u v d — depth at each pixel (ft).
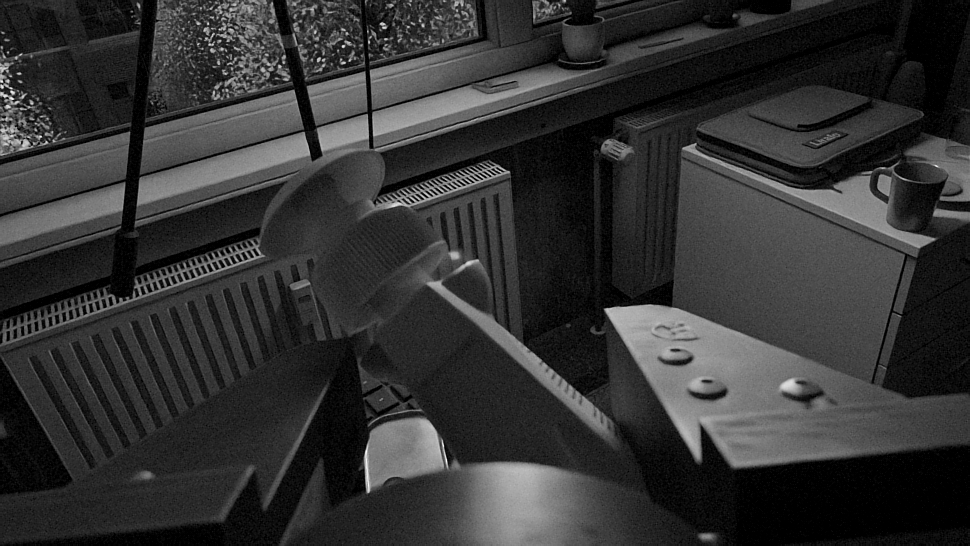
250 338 4.712
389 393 2.099
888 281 4.115
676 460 0.348
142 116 2.746
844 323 4.493
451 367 0.476
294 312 4.795
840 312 4.490
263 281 4.596
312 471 0.388
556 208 6.155
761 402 0.355
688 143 6.039
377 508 0.206
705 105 5.910
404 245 0.533
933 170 3.969
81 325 4.119
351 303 0.532
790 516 0.263
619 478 0.443
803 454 0.262
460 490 0.204
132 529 0.264
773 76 6.348
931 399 0.294
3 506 0.292
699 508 0.313
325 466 0.416
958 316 4.546
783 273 4.791
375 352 0.521
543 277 6.438
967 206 4.171
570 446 0.451
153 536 0.264
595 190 5.896
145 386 4.490
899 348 4.304
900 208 3.961
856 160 4.649
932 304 4.269
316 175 0.531
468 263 0.540
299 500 0.360
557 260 6.434
